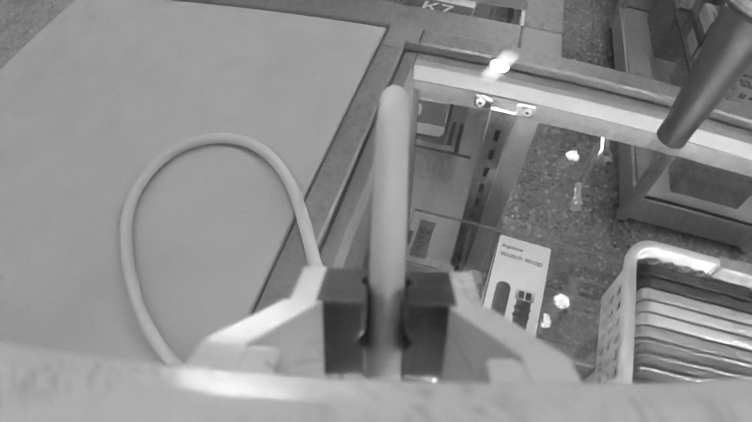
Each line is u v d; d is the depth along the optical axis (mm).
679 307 351
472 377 80
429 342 87
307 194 284
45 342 228
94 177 291
